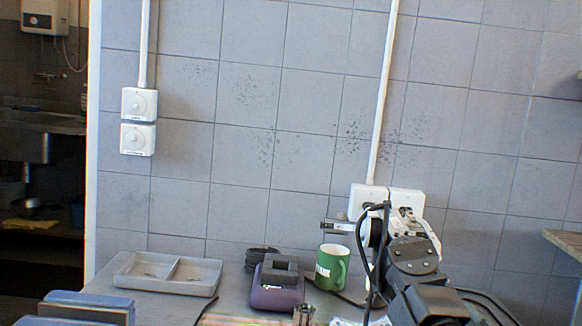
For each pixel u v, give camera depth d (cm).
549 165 115.8
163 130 115.3
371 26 109.7
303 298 98.5
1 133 286.4
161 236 120.9
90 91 114.4
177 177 117.7
